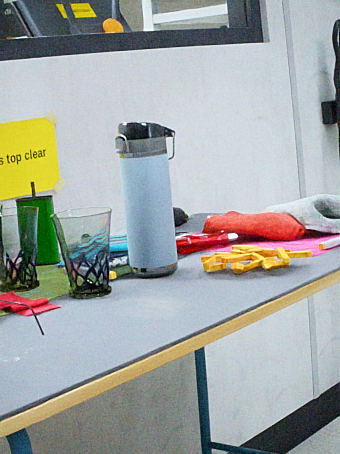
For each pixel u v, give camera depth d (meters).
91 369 1.101
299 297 1.415
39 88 1.895
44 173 1.909
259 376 2.549
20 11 2.465
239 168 2.446
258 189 2.516
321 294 2.794
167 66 2.208
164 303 1.388
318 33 2.748
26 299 1.479
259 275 1.508
